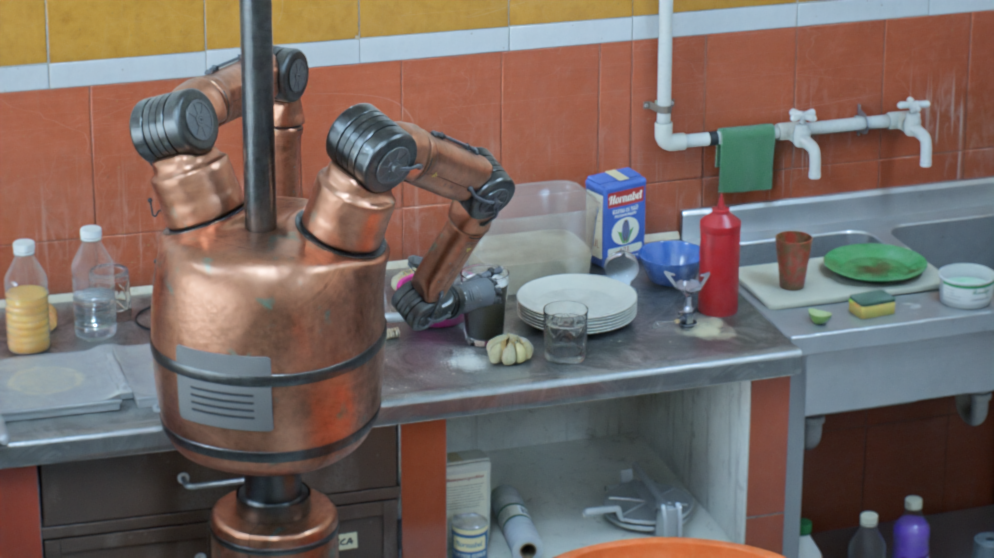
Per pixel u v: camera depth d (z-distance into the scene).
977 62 5.618
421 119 5.295
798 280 5.168
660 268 5.200
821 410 5.055
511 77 5.326
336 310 4.166
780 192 5.563
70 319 5.079
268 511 4.350
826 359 5.029
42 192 5.114
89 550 4.668
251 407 4.153
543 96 5.356
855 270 5.267
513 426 5.514
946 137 5.643
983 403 5.541
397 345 4.954
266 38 4.162
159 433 4.590
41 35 5.035
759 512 5.025
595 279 5.148
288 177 4.631
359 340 4.217
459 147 4.379
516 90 5.336
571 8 5.324
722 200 5.053
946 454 5.853
